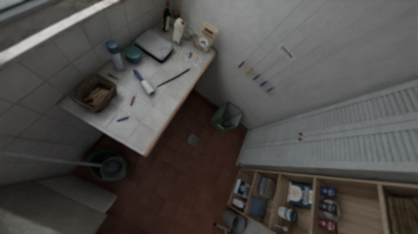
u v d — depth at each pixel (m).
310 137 1.115
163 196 1.512
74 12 0.506
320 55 0.880
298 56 0.957
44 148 0.736
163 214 1.459
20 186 0.672
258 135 1.844
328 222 0.826
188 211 1.575
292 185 1.274
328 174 0.934
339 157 0.845
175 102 0.931
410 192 0.610
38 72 0.493
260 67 1.190
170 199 1.533
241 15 0.911
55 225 0.579
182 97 0.964
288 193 1.268
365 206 0.850
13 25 0.409
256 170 1.633
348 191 0.933
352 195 0.941
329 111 1.089
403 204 0.594
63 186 0.934
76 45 0.571
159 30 1.046
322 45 0.828
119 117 0.758
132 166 1.469
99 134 1.290
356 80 0.890
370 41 0.695
